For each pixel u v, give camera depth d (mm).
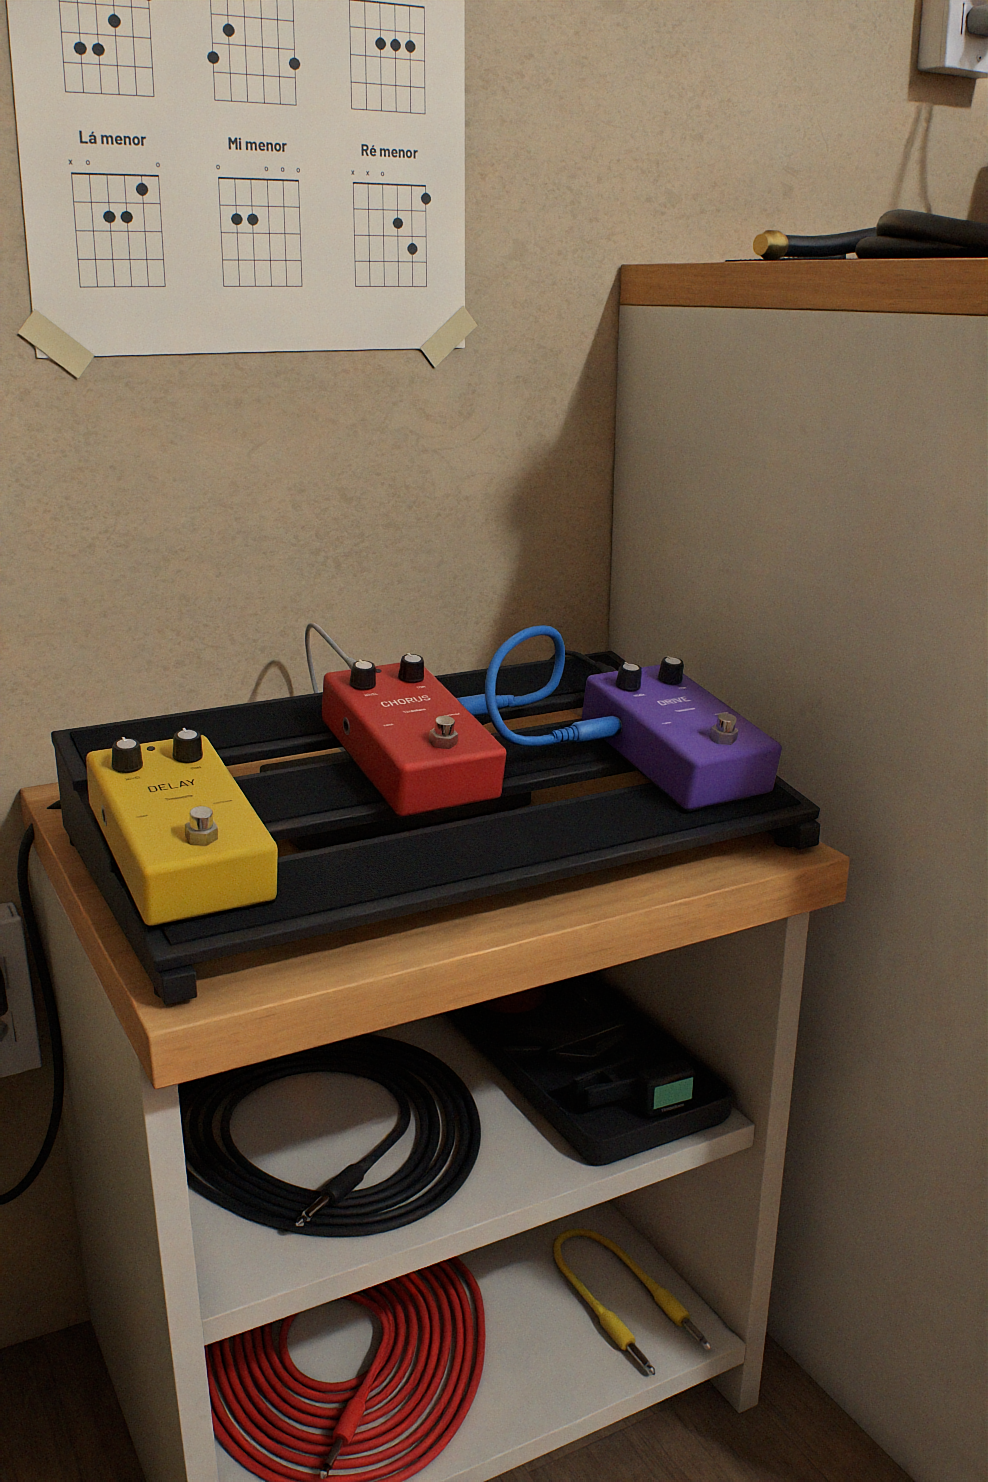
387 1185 798
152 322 825
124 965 642
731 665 930
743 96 984
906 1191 847
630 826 732
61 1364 976
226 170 819
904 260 731
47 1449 901
